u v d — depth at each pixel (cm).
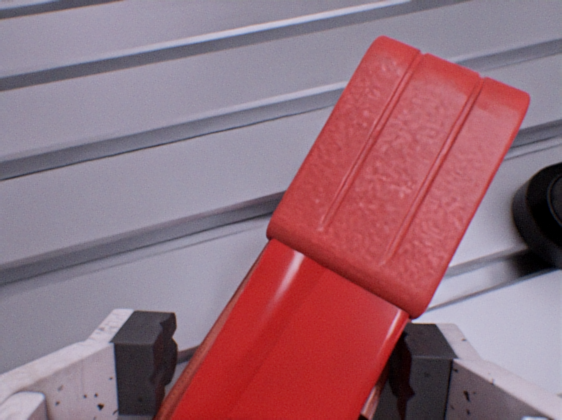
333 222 7.6
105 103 15.5
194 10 18.1
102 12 17.8
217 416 7.0
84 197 13.6
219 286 12.4
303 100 16.4
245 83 16.2
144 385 8.9
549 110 16.0
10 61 16.3
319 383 7.1
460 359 8.4
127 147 15.6
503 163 14.8
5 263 12.5
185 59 16.7
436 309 12.3
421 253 7.3
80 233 13.0
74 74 17.0
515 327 12.1
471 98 7.9
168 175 14.1
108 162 14.3
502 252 13.2
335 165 7.9
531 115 15.9
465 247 13.2
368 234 7.5
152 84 16.0
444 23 18.2
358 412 6.9
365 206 7.6
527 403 7.1
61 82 15.9
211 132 16.5
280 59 16.9
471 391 8.1
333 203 7.7
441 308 12.3
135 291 12.2
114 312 9.9
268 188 14.0
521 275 14.1
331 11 18.4
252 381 7.1
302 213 7.7
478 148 7.6
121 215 13.3
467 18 18.4
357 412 6.9
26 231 13.0
